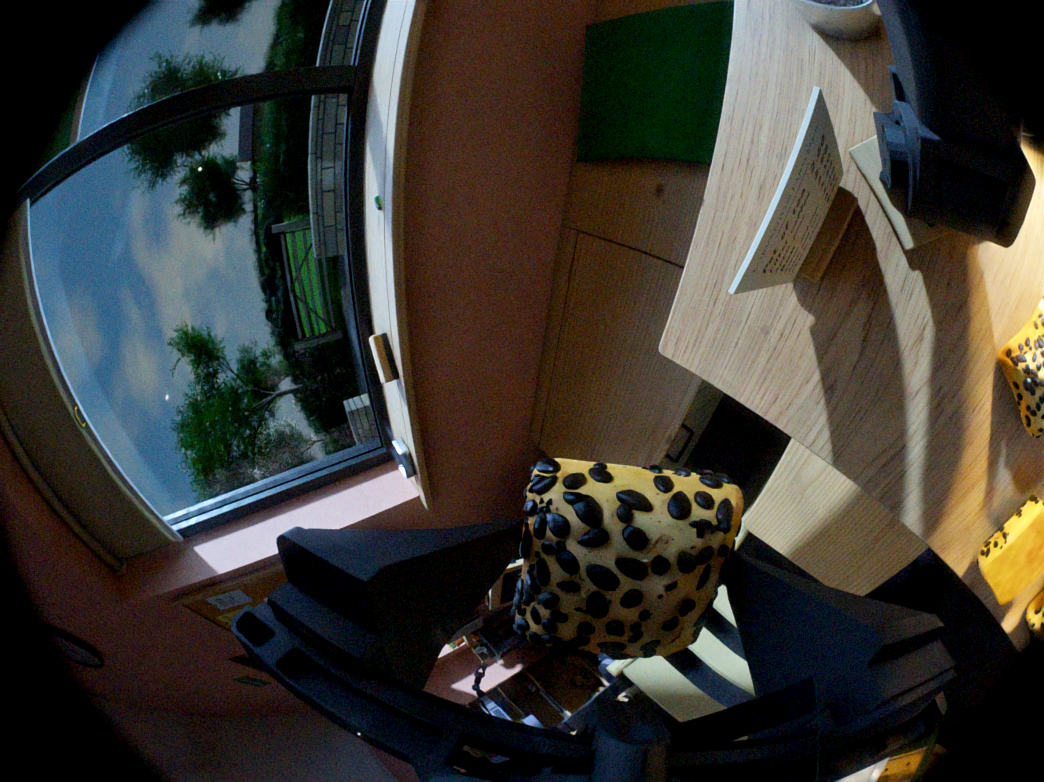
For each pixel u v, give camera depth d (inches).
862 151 4.81
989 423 3.67
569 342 34.78
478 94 17.94
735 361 11.16
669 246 22.73
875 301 6.55
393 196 17.99
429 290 25.86
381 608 2.07
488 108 19.13
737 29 5.31
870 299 6.67
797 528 20.20
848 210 5.78
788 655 2.02
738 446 40.83
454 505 45.45
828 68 4.08
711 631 52.26
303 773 34.04
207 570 22.67
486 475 46.31
